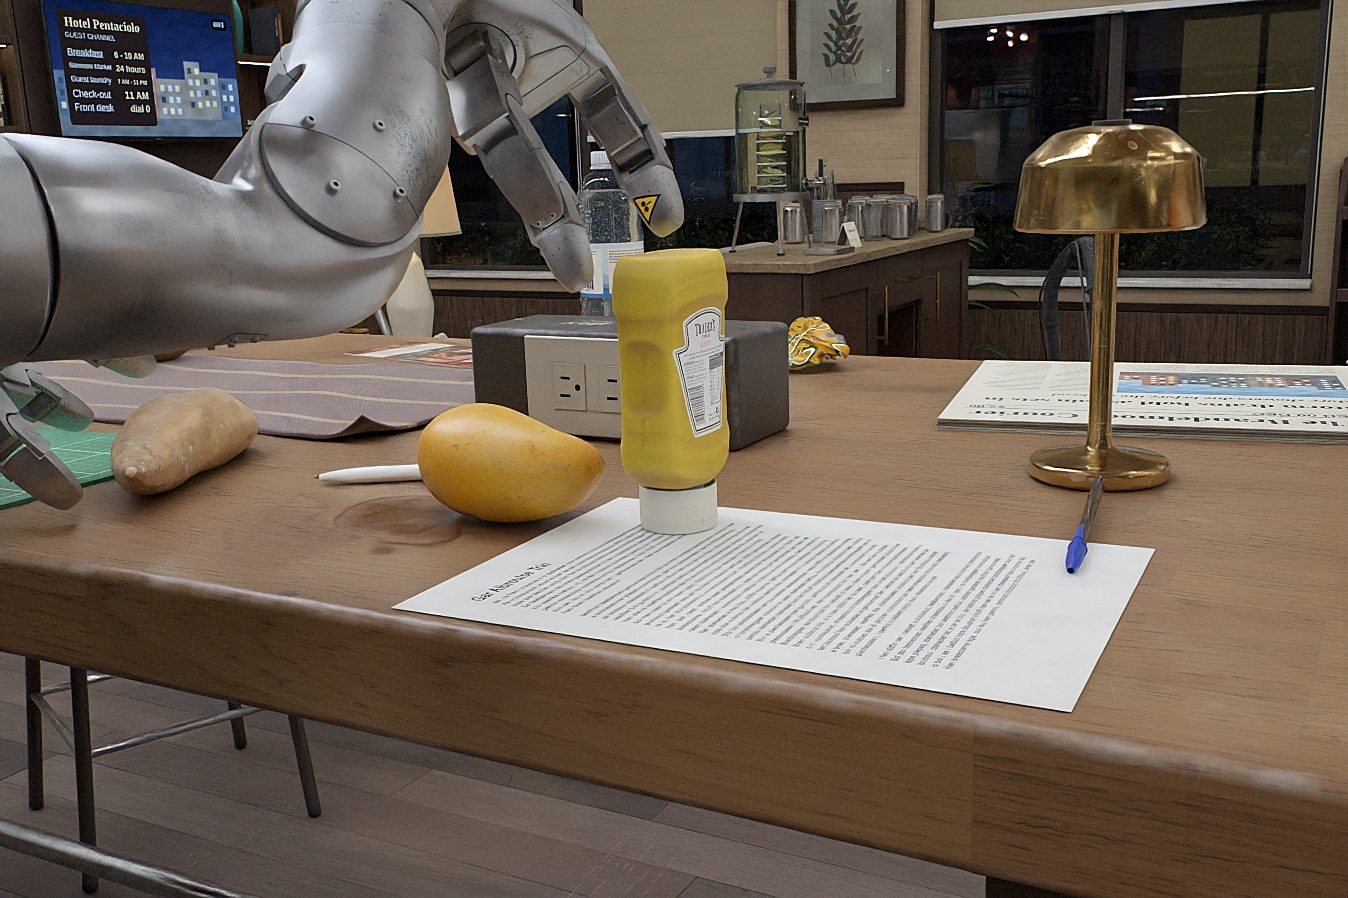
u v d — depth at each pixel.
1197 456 0.835
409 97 0.494
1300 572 0.606
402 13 0.521
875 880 2.086
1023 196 0.751
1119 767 0.438
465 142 0.604
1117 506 0.726
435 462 0.719
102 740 2.710
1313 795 0.411
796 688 0.495
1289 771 0.418
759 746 0.504
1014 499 0.747
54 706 2.894
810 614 0.568
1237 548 0.644
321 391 1.174
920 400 1.054
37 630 0.708
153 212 0.395
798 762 0.497
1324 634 0.530
